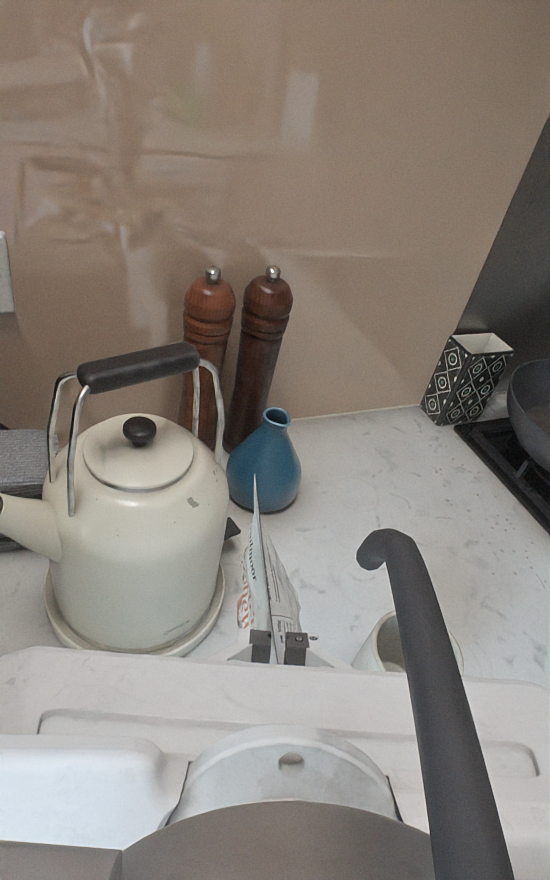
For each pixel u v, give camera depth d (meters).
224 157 0.554
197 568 0.468
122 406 0.716
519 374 0.854
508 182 0.699
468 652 0.592
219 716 0.165
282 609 0.274
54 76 0.460
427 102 0.591
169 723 0.163
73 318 0.611
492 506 0.775
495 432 0.897
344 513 0.720
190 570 0.462
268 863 0.080
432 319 0.815
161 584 0.451
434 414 0.898
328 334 0.761
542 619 0.640
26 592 0.565
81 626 0.502
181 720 0.163
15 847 0.081
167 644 0.522
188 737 0.158
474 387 0.862
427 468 0.816
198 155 0.544
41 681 0.176
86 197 0.532
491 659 0.590
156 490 0.430
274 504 0.683
